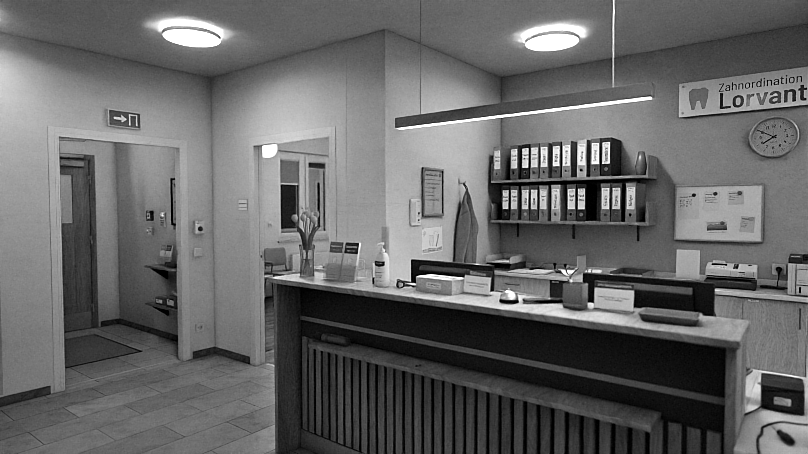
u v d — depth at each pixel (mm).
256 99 4737
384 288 2632
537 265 4840
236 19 3576
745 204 3935
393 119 3866
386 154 3810
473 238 4531
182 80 4952
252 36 3931
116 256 6596
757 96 3855
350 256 2880
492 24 3680
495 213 5006
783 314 3450
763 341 3523
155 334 6042
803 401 1860
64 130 4176
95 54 4349
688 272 4007
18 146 3942
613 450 2048
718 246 4064
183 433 3411
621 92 2407
